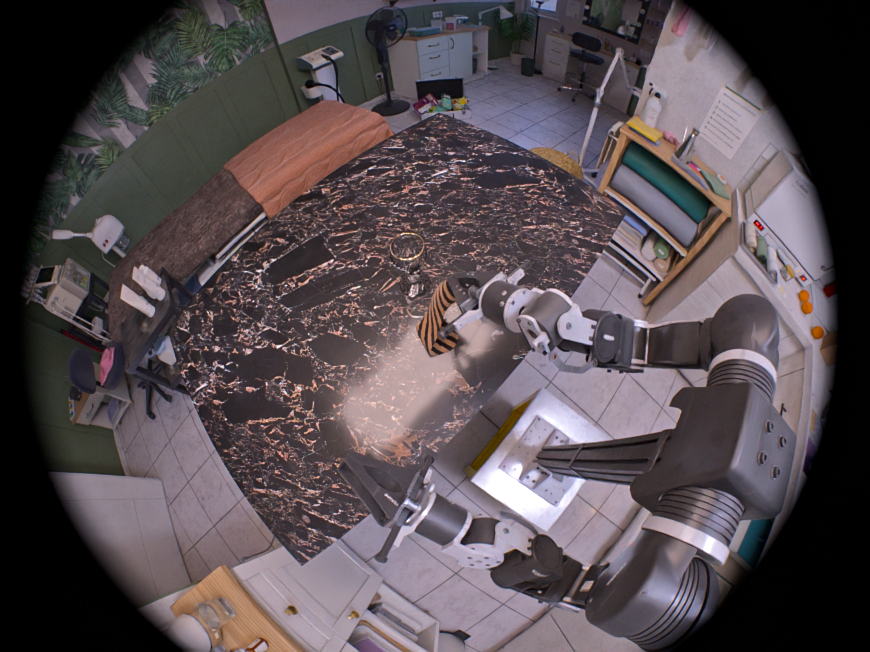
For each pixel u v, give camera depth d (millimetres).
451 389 592
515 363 604
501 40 2834
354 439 563
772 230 521
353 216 795
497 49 2950
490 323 642
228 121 1683
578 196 785
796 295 479
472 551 258
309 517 494
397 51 2049
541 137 2157
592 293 1529
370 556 1069
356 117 1352
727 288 711
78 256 1099
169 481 1189
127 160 1116
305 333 662
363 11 1556
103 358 991
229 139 1824
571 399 1315
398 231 759
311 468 540
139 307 736
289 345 653
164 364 1035
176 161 1529
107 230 1053
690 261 1091
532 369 1392
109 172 1032
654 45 1529
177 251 1072
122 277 999
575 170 1524
